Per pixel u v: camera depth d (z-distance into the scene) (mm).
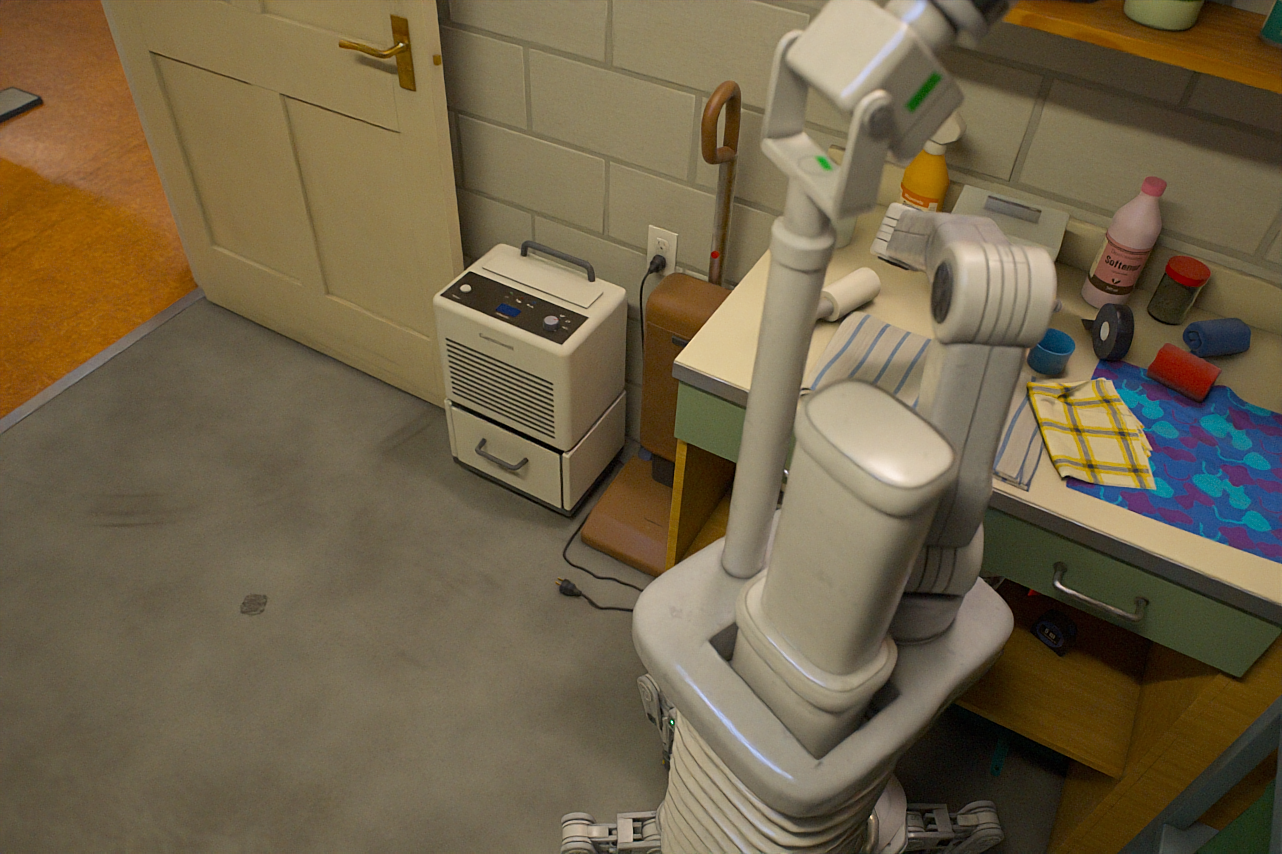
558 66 1894
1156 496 1212
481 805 1788
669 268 2068
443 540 2241
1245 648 1177
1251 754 1176
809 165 780
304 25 1938
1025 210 1430
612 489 2275
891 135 724
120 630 2022
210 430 2466
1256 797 1354
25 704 1884
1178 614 1199
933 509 805
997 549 1291
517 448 2164
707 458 1663
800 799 970
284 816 1752
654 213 2003
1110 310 1377
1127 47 1153
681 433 1476
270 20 1972
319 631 2046
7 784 1762
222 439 2445
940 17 695
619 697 1965
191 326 2768
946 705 1095
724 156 1682
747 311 1457
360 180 2166
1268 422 1324
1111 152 1460
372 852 1713
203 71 2211
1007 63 1460
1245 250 1445
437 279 2223
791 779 972
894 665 974
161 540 2202
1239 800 1376
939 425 918
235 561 2169
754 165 1808
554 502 2225
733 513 1081
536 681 1984
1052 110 1467
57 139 3542
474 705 1938
